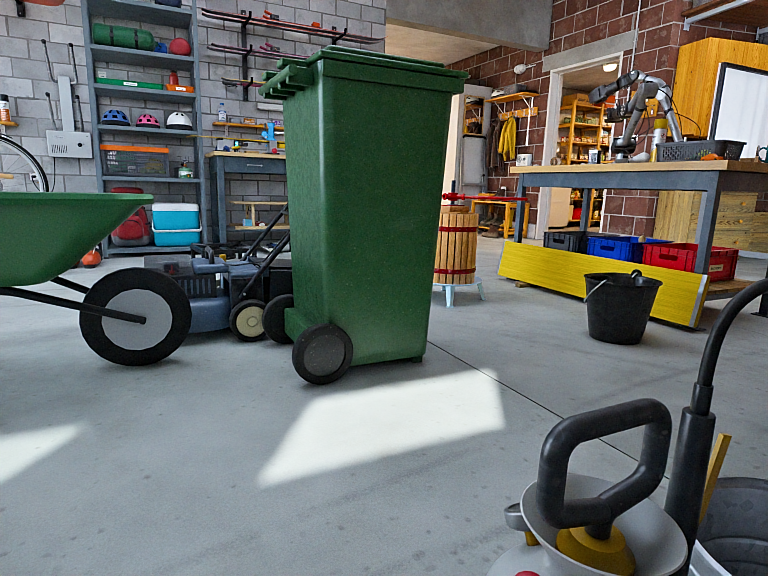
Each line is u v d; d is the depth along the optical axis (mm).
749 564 653
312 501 975
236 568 801
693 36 4556
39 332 1975
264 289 2295
